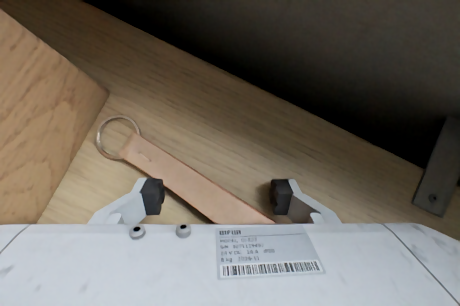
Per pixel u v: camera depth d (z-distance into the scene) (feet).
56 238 0.264
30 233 0.270
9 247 0.252
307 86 0.687
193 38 0.735
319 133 0.507
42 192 0.443
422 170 0.510
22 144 0.351
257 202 0.491
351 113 0.713
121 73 0.506
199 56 0.838
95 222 0.321
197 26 0.659
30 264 0.234
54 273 0.226
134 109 0.500
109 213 0.337
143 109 0.500
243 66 0.756
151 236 0.271
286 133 0.505
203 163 0.494
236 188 0.492
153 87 0.505
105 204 0.481
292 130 0.506
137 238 0.264
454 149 0.508
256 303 0.206
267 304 0.206
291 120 0.508
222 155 0.497
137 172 0.489
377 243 0.270
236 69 0.800
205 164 0.494
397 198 0.500
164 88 0.506
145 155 0.460
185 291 0.214
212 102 0.506
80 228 0.281
